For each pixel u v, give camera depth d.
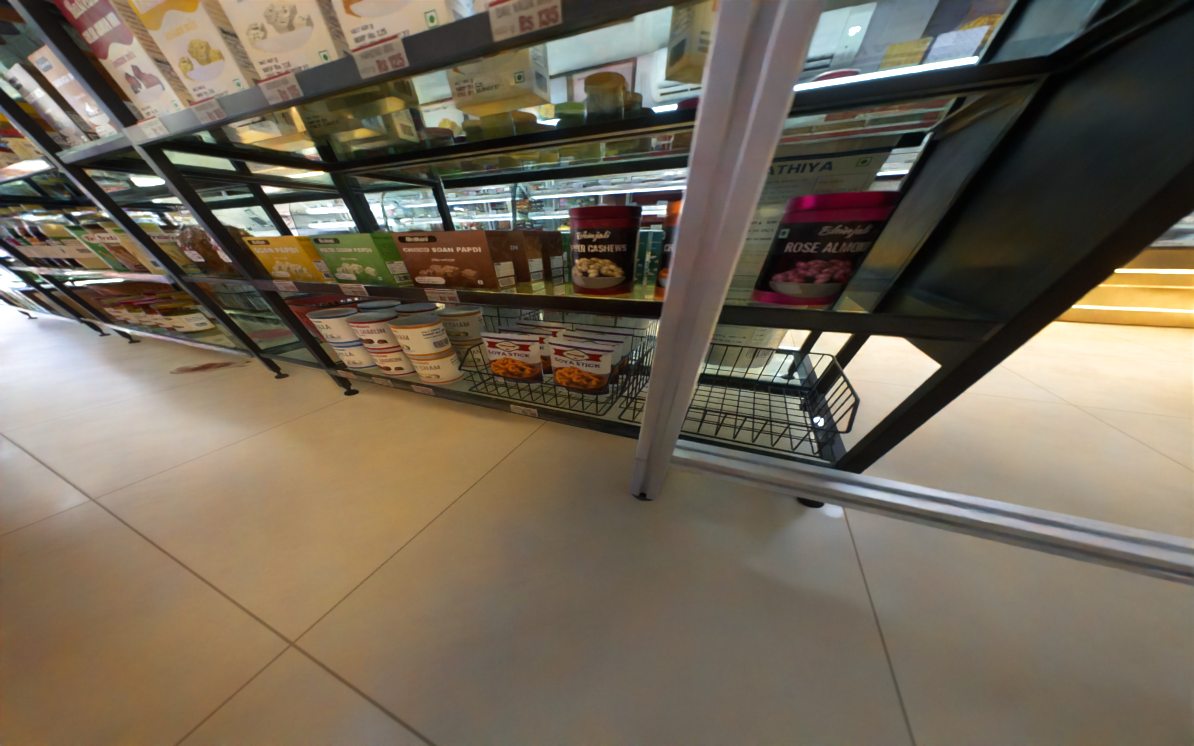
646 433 0.426
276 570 0.459
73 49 0.452
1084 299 1.477
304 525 0.531
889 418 0.398
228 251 0.652
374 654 0.364
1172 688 0.326
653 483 0.512
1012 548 0.472
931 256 0.465
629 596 0.418
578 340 0.671
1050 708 0.314
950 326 0.296
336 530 0.521
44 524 0.542
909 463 0.648
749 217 0.217
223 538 0.510
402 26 0.304
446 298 0.510
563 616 0.397
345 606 0.412
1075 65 0.322
